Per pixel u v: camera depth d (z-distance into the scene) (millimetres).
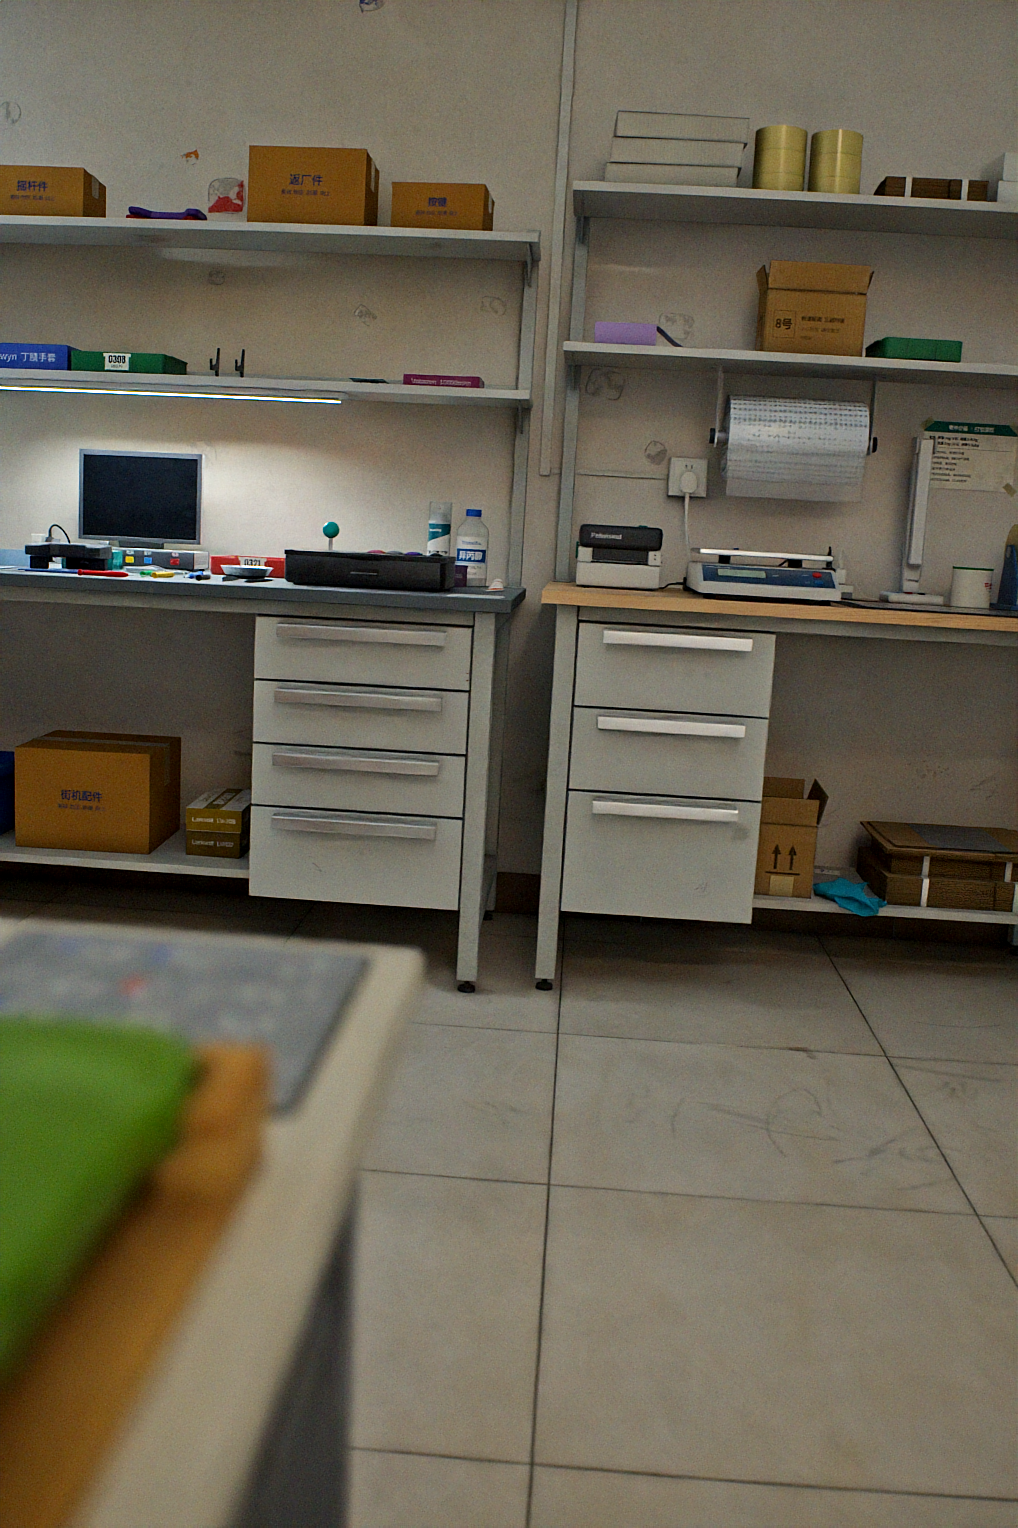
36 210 2882
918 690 3157
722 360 2824
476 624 2589
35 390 3171
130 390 2933
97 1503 208
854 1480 1329
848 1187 1962
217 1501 221
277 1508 476
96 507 3080
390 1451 1342
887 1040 2569
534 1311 1604
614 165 2783
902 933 3247
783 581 2590
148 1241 270
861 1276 1717
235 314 3114
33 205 2880
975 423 3049
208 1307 264
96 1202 243
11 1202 230
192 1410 232
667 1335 1568
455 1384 1455
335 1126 348
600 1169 1981
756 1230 1824
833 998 2797
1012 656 3131
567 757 2669
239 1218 299
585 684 2646
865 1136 2138
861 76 2945
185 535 3078
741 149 2758
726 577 2598
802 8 2929
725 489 3110
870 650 3149
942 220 2815
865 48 2934
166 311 3122
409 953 494
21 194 2876
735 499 3113
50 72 3049
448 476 3145
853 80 2947
